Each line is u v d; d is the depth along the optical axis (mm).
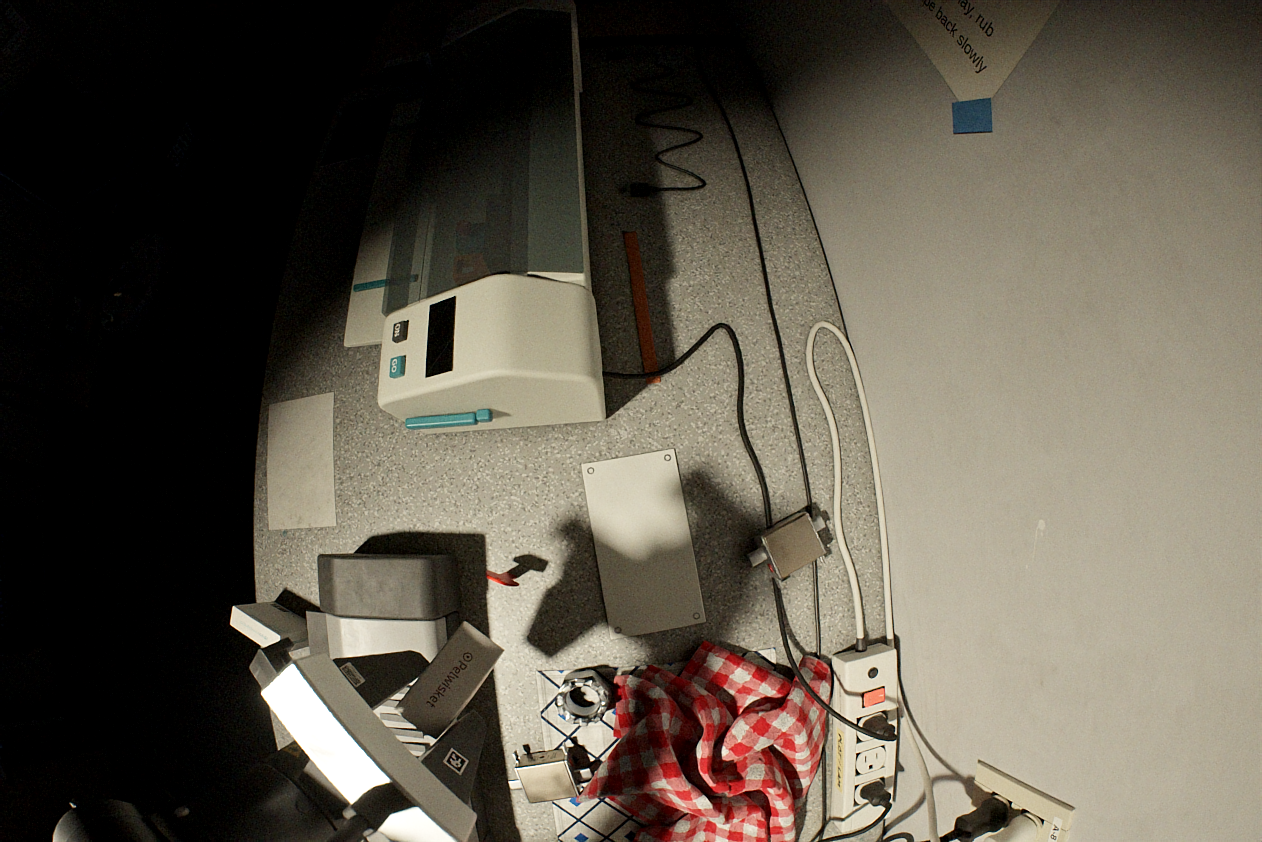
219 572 1107
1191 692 76
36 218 934
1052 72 151
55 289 1139
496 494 450
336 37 1516
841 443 459
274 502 446
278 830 96
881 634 404
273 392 482
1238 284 73
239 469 1198
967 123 239
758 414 468
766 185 547
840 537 427
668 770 308
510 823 354
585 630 415
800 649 404
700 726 366
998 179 229
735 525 439
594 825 353
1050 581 206
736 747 338
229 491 1178
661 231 528
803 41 449
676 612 415
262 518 442
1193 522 104
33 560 620
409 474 456
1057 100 156
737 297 504
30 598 564
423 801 118
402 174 503
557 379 332
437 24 660
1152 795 69
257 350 1306
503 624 416
